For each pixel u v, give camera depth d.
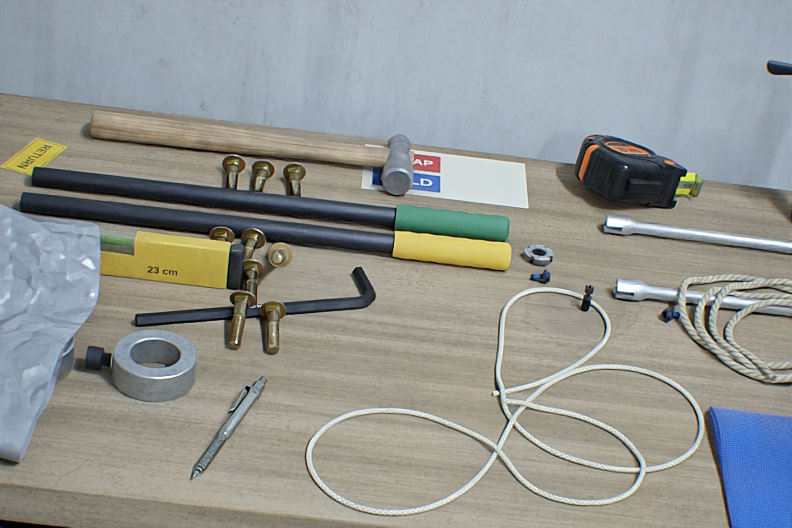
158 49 1.778
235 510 1.224
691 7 1.737
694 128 1.814
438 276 1.533
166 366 1.360
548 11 1.744
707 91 1.789
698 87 1.787
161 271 1.459
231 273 1.458
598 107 1.803
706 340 1.477
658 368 1.450
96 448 1.260
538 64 1.777
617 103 1.800
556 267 1.573
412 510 1.240
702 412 1.401
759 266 1.624
